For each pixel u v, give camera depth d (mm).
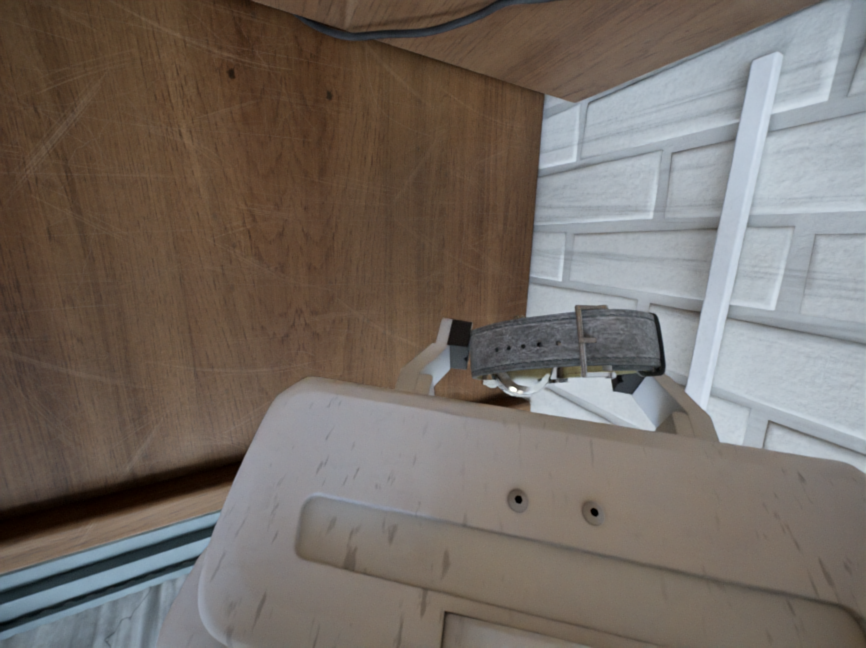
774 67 246
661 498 97
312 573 86
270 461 106
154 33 264
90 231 270
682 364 331
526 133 448
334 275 367
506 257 475
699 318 314
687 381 315
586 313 102
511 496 97
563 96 356
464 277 448
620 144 368
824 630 79
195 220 300
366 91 345
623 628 80
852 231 230
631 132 356
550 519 94
